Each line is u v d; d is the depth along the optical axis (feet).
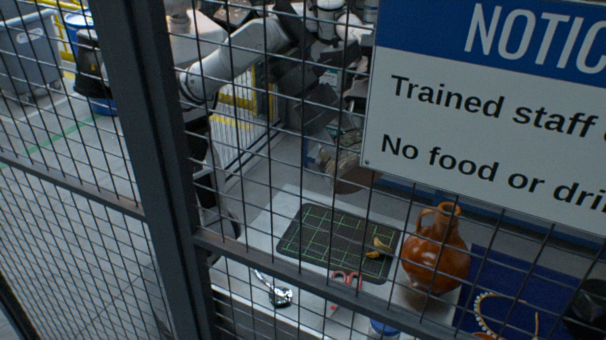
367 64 3.304
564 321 3.134
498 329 3.110
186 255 2.651
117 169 9.544
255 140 9.908
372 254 3.615
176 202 2.393
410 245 3.182
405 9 1.278
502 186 1.436
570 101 1.207
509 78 1.248
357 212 4.127
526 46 1.184
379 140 1.561
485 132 1.365
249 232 3.876
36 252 7.520
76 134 10.689
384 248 3.570
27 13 11.921
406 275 3.223
